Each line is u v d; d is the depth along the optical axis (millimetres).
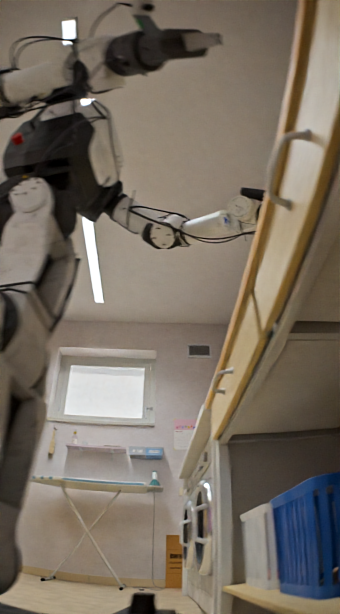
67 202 768
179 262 3304
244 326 858
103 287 3590
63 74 593
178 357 3763
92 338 3886
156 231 1088
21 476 481
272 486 1172
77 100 881
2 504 411
